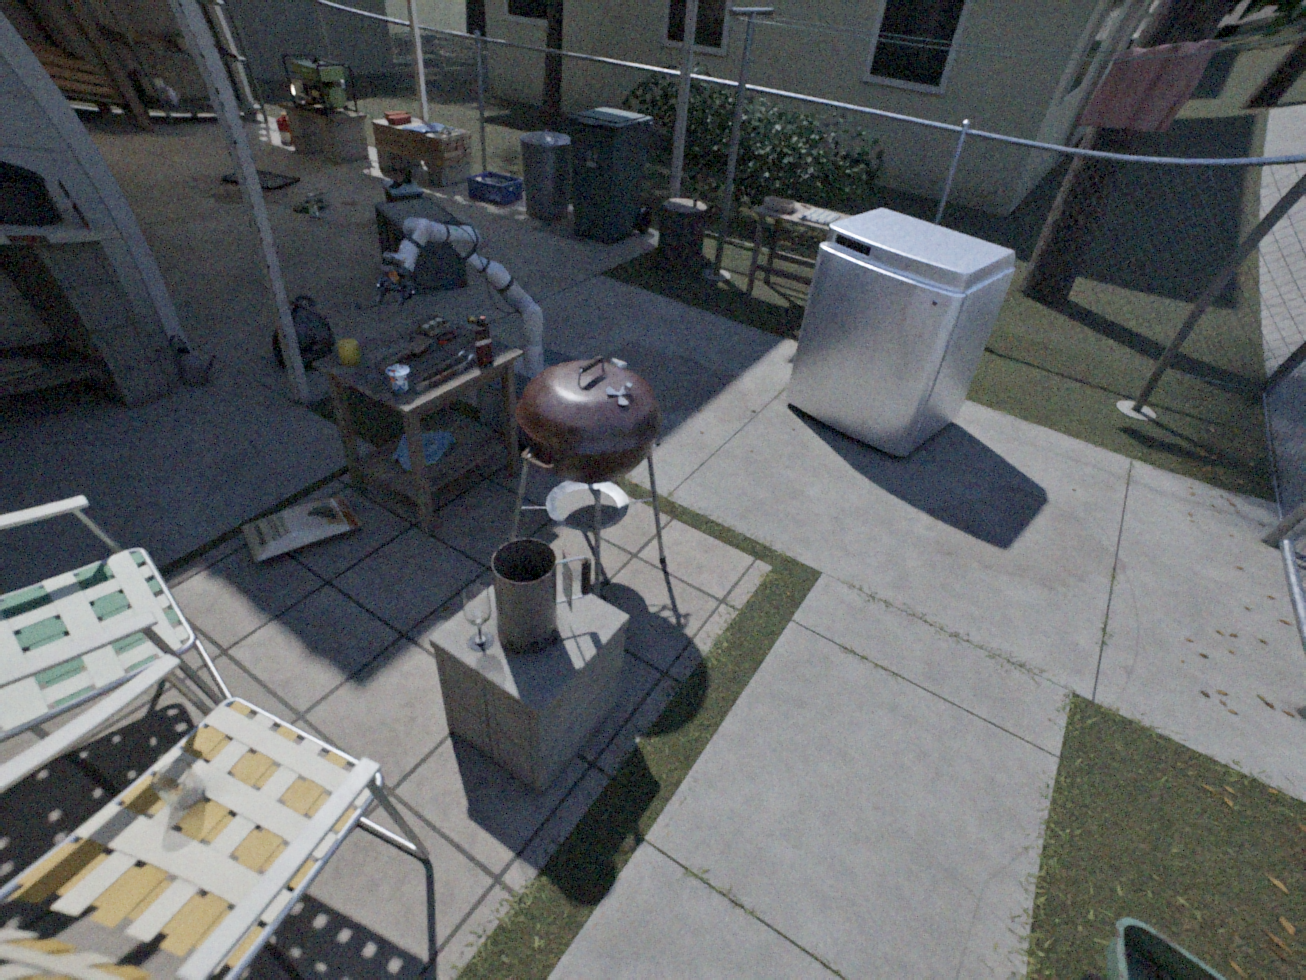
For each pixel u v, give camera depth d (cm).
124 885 143.4
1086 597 287.0
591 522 250.3
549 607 183.1
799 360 368.9
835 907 184.7
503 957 169.2
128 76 730.1
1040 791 216.0
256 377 366.6
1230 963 189.3
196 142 700.8
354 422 341.7
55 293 306.2
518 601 176.4
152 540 268.3
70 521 273.3
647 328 451.9
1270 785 228.2
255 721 168.8
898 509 323.1
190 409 339.0
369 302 447.4
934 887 190.7
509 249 540.2
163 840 148.2
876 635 261.5
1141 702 246.7
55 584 198.4
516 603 176.9
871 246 317.0
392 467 287.8
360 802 155.8
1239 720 245.6
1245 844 212.4
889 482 339.3
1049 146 430.3
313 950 167.9
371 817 193.3
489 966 167.6
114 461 303.5
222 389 355.1
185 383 356.7
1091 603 284.4
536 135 574.7
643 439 220.5
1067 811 211.7
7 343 336.5
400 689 226.5
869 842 199.4
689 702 231.6
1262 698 254.2
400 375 243.8
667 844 194.6
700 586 273.6
